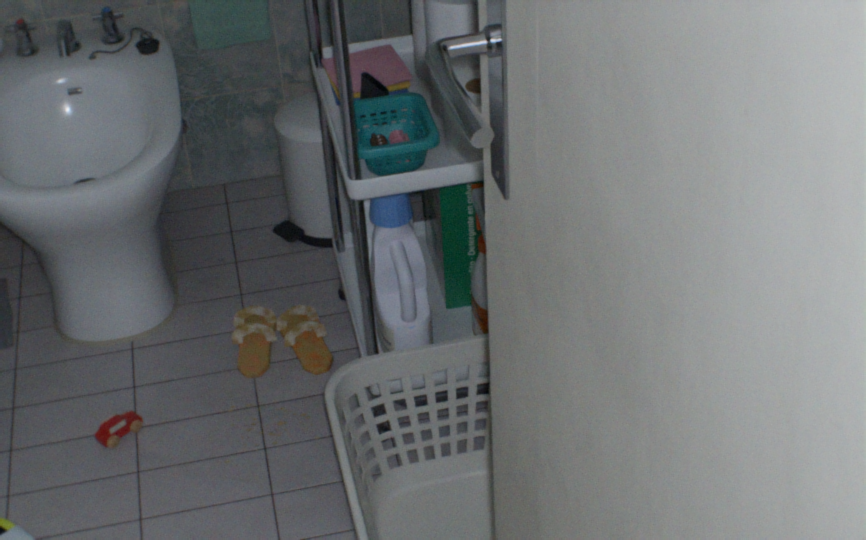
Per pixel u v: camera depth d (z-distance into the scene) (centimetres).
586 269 86.1
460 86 90.6
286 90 259.9
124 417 212.8
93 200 200.3
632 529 86.9
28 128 227.9
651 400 77.8
